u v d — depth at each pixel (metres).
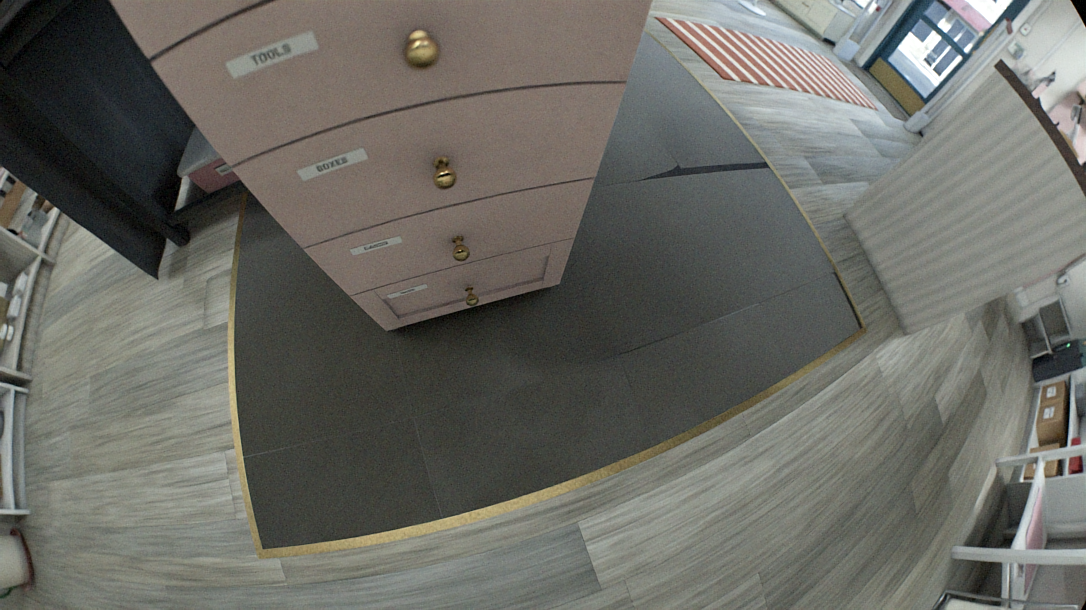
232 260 0.793
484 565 0.604
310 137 0.249
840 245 1.034
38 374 0.509
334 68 0.200
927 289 0.791
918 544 0.619
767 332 0.858
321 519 0.597
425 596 0.563
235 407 0.654
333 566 0.560
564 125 0.347
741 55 1.546
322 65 0.193
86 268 0.709
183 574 0.461
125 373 0.619
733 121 1.221
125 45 0.428
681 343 0.822
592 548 0.634
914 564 0.591
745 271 0.926
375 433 0.683
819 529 0.658
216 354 0.693
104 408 0.563
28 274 0.530
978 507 0.655
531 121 0.329
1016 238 0.411
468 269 0.590
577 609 0.579
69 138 0.286
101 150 0.447
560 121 0.340
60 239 0.718
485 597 0.576
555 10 0.215
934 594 0.528
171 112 0.740
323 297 0.782
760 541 0.648
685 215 0.976
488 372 0.757
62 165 0.308
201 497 0.555
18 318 0.457
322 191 0.312
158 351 0.665
